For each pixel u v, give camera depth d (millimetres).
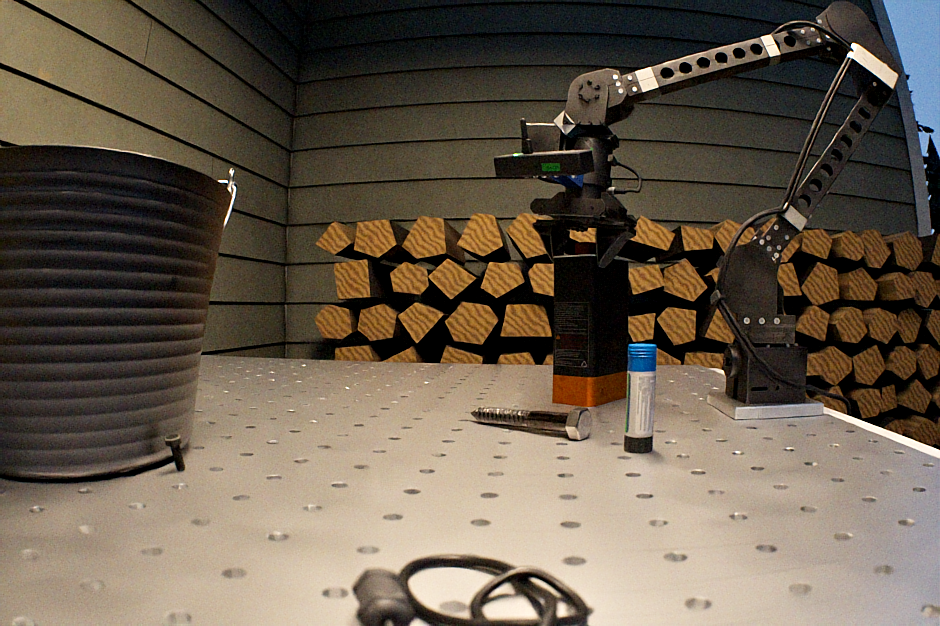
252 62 1746
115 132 1103
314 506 336
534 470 426
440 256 1618
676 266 1451
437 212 2057
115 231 315
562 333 725
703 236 1422
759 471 381
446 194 2056
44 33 779
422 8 2063
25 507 246
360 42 2088
